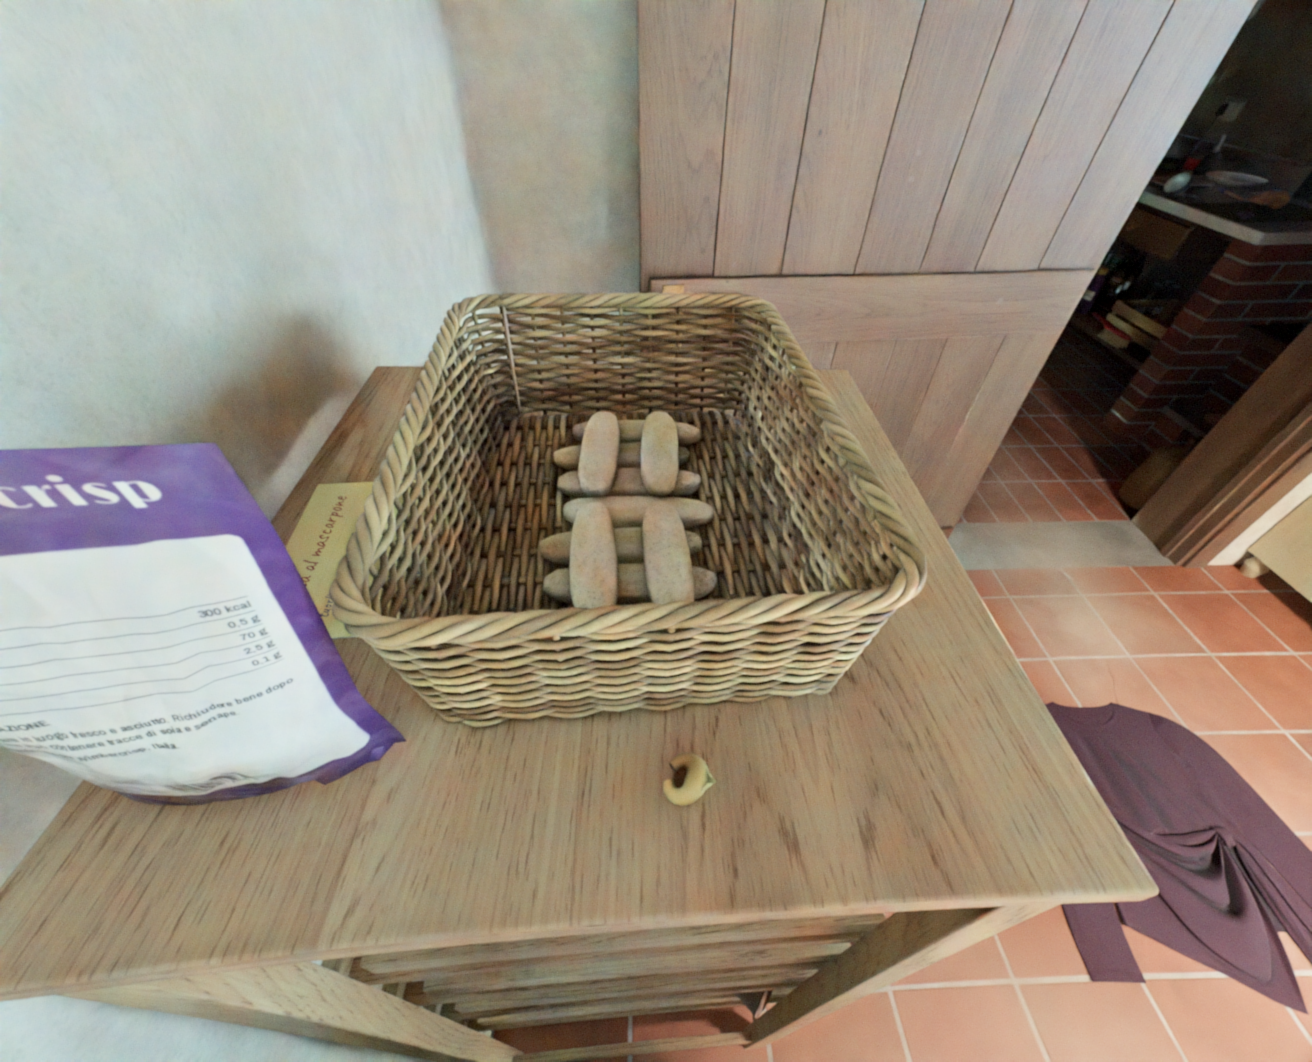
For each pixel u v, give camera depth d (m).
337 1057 0.556
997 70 0.941
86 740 0.203
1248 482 1.874
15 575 0.167
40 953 0.226
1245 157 2.777
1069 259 1.196
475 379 0.435
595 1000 0.696
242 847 0.251
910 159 1.007
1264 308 2.353
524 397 0.495
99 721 0.200
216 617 0.189
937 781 0.285
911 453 1.515
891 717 0.310
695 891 0.245
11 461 0.150
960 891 0.251
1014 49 0.926
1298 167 2.574
